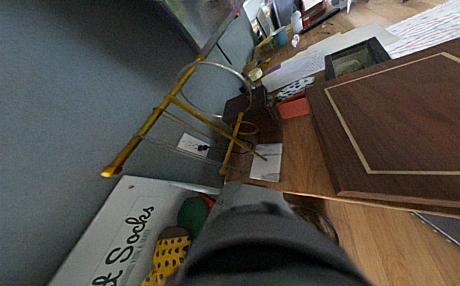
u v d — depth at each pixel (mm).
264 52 868
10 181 147
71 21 211
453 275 491
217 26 287
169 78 347
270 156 354
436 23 1065
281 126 415
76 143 193
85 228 186
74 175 186
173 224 276
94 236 183
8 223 142
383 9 1519
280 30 724
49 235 161
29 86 168
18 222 147
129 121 254
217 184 430
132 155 248
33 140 164
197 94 426
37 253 153
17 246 144
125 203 217
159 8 171
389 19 1381
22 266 144
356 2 1931
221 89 554
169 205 276
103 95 228
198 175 371
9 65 159
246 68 636
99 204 201
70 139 189
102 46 239
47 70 182
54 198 169
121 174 229
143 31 310
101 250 186
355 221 708
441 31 1007
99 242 186
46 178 167
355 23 1667
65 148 183
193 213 253
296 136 363
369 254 623
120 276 197
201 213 243
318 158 297
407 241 585
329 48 493
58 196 172
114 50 253
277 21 2185
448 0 1123
